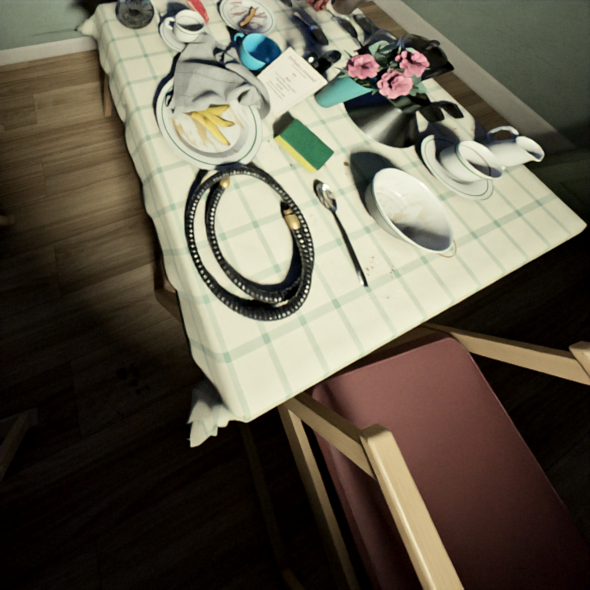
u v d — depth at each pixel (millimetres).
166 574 727
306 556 761
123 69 723
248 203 563
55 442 833
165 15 850
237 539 766
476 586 493
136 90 690
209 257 504
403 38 718
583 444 929
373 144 664
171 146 594
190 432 494
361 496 543
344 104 719
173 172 585
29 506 766
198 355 505
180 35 753
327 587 737
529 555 516
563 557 521
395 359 666
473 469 568
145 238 1152
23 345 943
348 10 902
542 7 1480
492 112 1690
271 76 672
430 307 492
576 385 1012
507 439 602
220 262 489
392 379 641
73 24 1475
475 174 580
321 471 847
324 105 702
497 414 624
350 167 626
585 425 955
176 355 963
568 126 1473
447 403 623
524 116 1598
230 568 740
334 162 629
